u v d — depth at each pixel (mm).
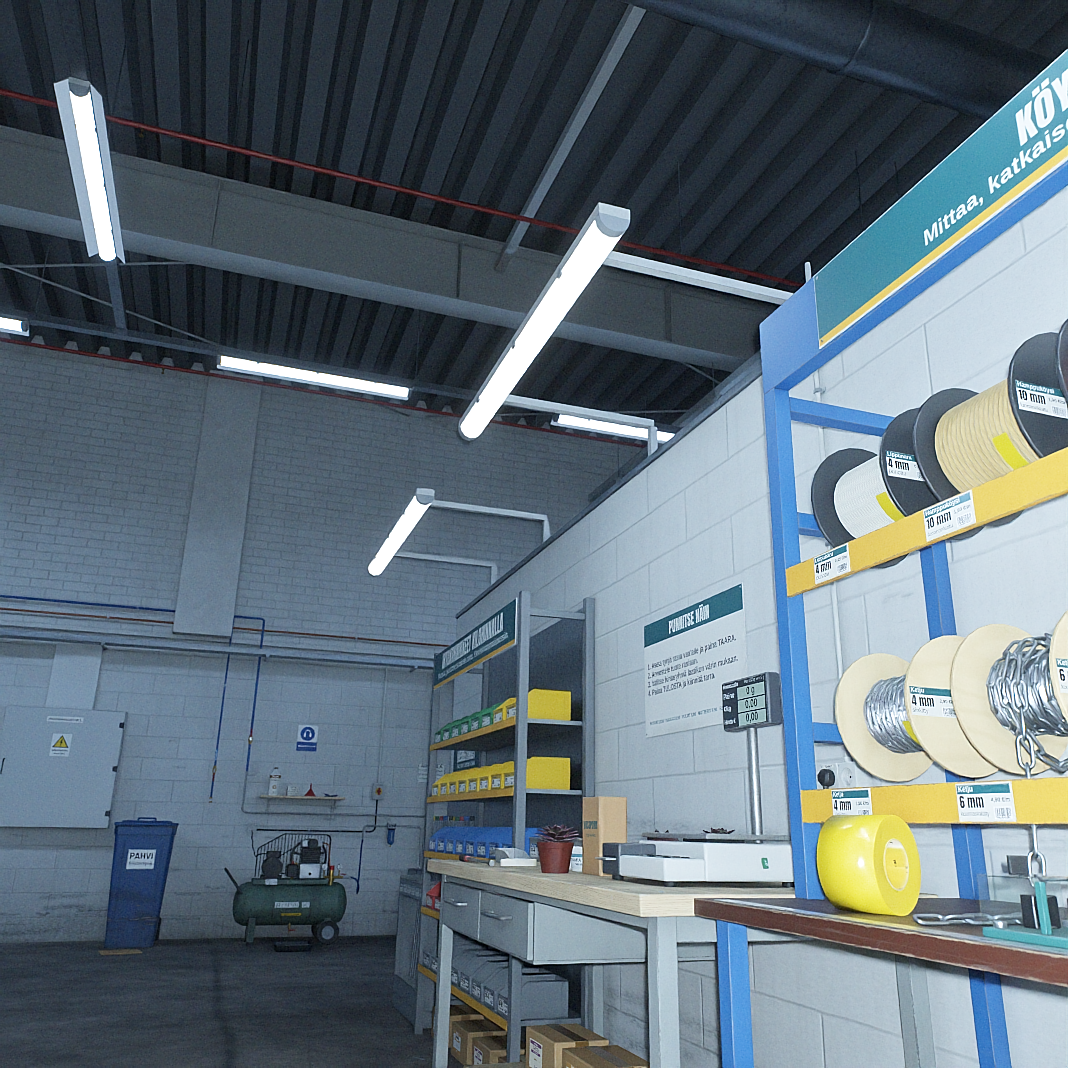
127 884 7817
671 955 1741
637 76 6052
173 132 5331
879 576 2241
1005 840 1802
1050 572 1776
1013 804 1279
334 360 9555
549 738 4255
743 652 2776
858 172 6829
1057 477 1276
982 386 1998
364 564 9917
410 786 9418
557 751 4137
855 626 2304
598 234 2464
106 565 9046
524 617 3829
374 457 10305
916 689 1590
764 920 1449
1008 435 1487
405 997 5147
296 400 10188
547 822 4151
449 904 3156
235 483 9538
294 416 10128
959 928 1211
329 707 9371
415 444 10518
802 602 1866
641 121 6260
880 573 2239
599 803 2447
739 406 2984
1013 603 1850
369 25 5561
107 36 5688
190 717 8910
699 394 10218
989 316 2004
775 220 7309
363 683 9554
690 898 1756
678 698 3133
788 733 1798
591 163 6844
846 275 1789
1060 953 964
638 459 9494
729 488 2982
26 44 5818
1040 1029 1683
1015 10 5519
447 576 10195
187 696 8954
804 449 2607
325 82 5992
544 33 5589
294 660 9387
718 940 1641
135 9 5646
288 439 10030
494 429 10914
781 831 2497
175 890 8455
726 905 1557
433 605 10046
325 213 7230
